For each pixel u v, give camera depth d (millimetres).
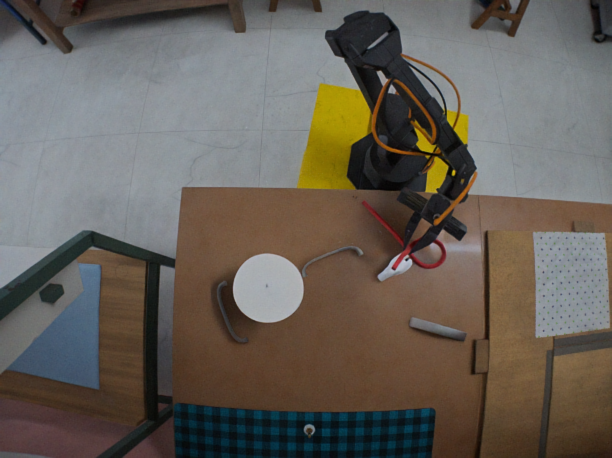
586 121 1711
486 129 1682
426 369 764
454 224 678
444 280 801
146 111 1688
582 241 803
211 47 1757
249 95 1701
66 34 1802
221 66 1734
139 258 945
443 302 792
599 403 724
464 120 964
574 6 1881
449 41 1780
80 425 929
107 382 964
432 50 1764
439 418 742
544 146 1672
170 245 1567
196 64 1737
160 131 1667
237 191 836
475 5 1844
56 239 1567
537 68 1767
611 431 710
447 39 1782
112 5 1625
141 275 1026
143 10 1610
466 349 772
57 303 636
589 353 749
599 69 1787
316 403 751
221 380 758
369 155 858
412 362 767
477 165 1645
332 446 730
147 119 1680
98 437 871
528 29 1824
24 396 904
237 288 700
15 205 1598
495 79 1740
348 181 928
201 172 1628
